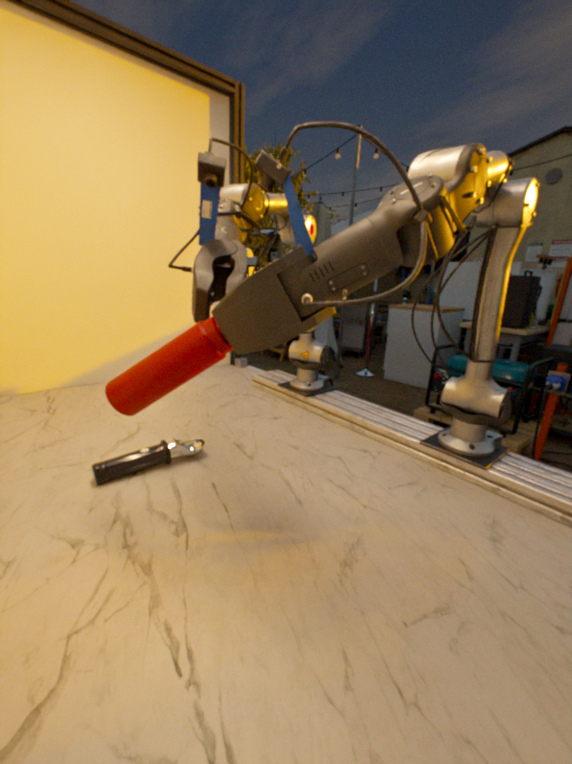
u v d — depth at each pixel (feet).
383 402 11.474
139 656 1.095
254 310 1.225
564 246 17.849
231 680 1.042
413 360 13.365
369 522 1.761
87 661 1.074
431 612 1.291
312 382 3.363
